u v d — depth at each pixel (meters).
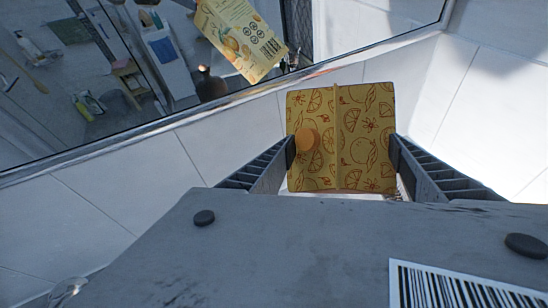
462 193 0.096
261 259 0.054
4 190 0.384
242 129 0.489
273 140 0.543
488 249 0.052
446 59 0.544
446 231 0.057
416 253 0.052
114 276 0.053
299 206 0.072
